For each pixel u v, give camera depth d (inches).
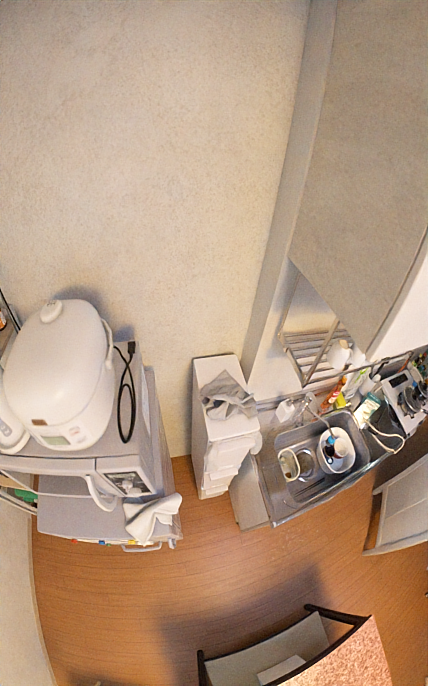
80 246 19.88
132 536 18.29
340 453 44.96
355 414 45.93
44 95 7.54
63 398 10.30
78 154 13.59
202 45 9.71
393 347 13.72
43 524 15.29
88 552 39.11
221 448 27.53
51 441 11.46
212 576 42.78
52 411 9.97
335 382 49.41
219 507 56.48
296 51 10.54
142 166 16.99
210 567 44.48
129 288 25.57
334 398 44.98
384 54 4.13
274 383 40.82
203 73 11.97
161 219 21.36
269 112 15.78
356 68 7.04
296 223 20.61
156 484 22.91
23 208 13.92
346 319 15.68
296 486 41.03
